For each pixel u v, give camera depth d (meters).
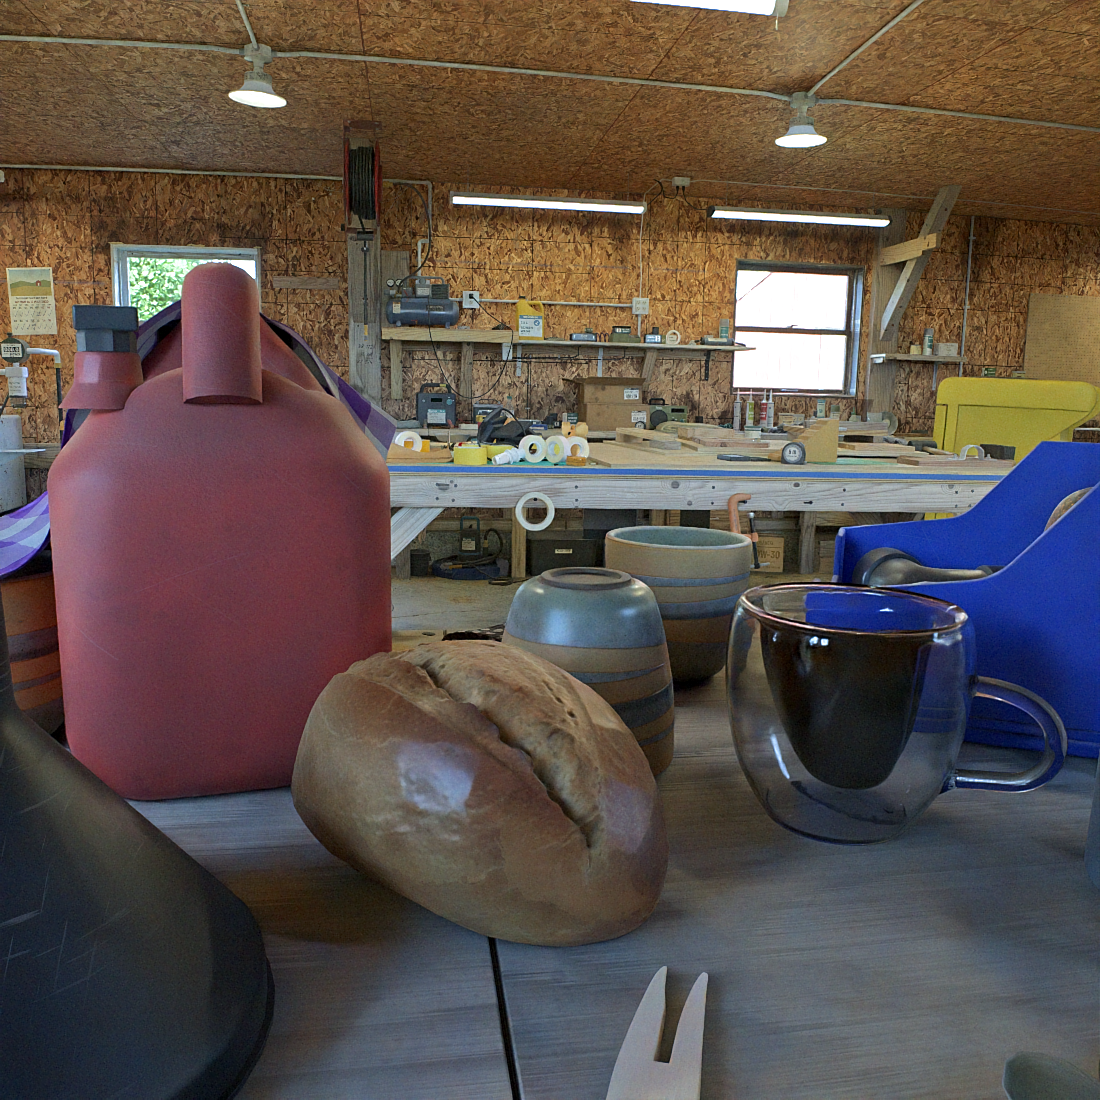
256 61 3.625
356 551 0.368
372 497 0.371
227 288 0.350
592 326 6.292
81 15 3.303
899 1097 0.219
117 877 0.214
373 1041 0.236
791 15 3.232
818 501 2.750
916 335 6.673
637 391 5.989
